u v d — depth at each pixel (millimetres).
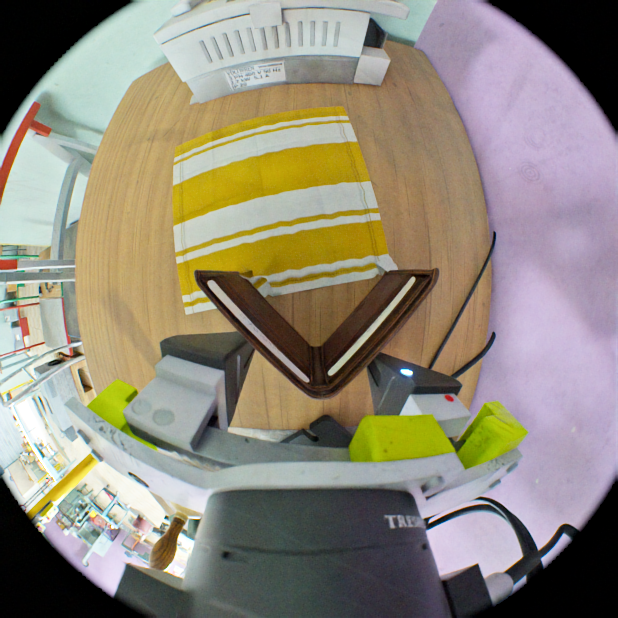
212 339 77
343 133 140
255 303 128
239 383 81
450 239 153
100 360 165
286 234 152
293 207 149
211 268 154
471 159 141
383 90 131
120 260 152
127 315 159
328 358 129
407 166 145
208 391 53
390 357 102
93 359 165
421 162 144
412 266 156
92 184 137
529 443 83
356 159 143
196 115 134
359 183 147
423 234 153
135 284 155
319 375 112
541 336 99
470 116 125
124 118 124
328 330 162
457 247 154
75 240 622
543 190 76
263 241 152
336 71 112
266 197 148
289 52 84
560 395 66
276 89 132
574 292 64
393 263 150
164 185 144
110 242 149
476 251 154
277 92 133
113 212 145
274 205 149
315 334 162
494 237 152
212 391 53
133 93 115
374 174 146
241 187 146
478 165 150
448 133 138
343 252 154
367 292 158
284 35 63
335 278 156
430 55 113
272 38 65
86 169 285
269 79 118
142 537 1011
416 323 162
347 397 169
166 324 160
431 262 156
